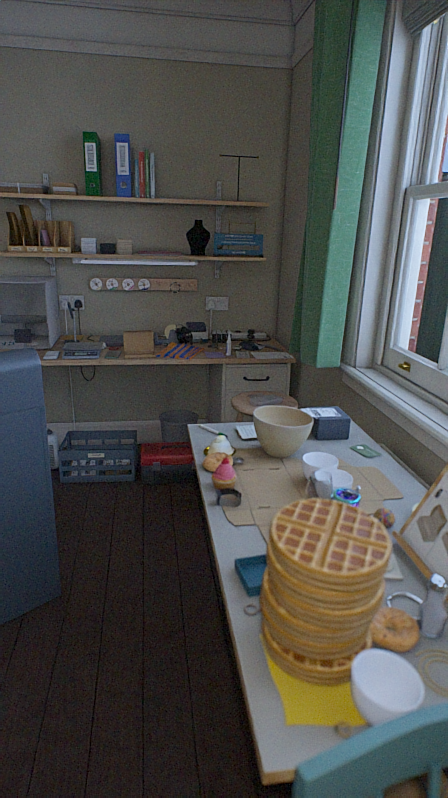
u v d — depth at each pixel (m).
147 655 1.766
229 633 1.870
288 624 0.743
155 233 3.068
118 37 2.729
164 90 2.838
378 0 1.701
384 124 1.825
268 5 2.753
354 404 2.126
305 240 2.136
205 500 1.281
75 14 2.669
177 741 1.476
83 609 1.967
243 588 0.973
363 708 0.687
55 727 1.508
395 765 0.555
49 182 2.898
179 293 3.203
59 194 2.726
